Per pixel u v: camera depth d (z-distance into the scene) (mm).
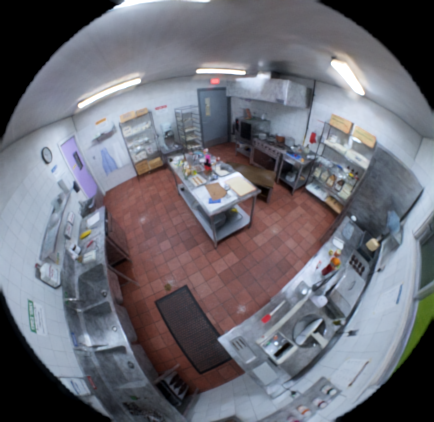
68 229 1233
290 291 1064
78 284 977
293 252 2256
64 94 409
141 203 3143
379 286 654
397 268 525
